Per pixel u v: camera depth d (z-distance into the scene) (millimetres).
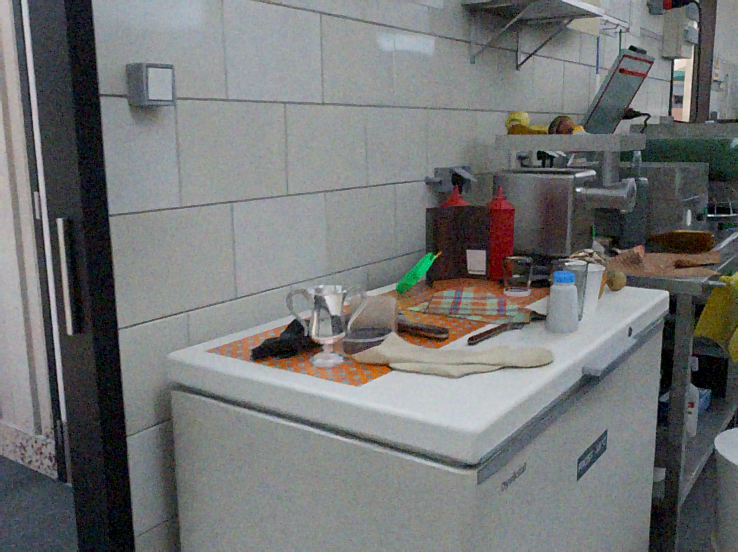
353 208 1817
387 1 1848
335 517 1106
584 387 1295
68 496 2568
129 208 1281
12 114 2516
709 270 2021
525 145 2113
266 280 1586
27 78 2394
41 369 2674
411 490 1014
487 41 2308
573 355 1243
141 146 1288
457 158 2224
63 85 1178
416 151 2030
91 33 1183
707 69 4993
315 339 1180
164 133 1326
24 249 2610
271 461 1168
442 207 1834
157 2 1286
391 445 1042
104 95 1223
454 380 1125
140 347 1330
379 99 1861
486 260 1863
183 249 1389
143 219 1307
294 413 1122
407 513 1024
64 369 1311
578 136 2020
